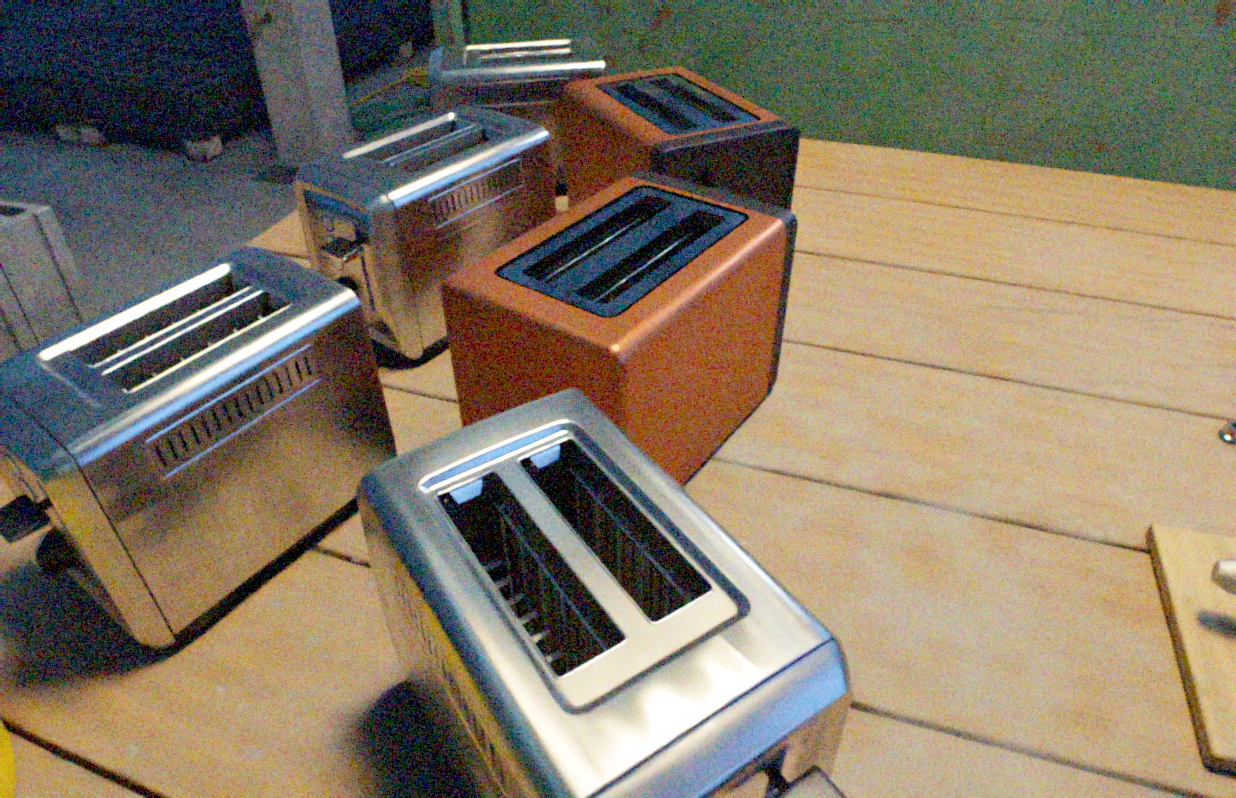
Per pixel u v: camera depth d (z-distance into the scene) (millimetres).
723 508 688
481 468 455
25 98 3940
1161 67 1145
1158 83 1158
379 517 429
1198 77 1135
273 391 572
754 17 1306
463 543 410
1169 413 774
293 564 646
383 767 509
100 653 578
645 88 998
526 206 903
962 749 509
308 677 562
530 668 346
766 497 697
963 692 541
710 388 676
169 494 526
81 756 514
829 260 1034
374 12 4697
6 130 4176
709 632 363
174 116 3650
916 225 1111
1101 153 1240
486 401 661
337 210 797
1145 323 904
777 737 325
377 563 461
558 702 334
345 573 638
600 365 549
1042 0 1151
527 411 486
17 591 625
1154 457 724
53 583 631
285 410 585
